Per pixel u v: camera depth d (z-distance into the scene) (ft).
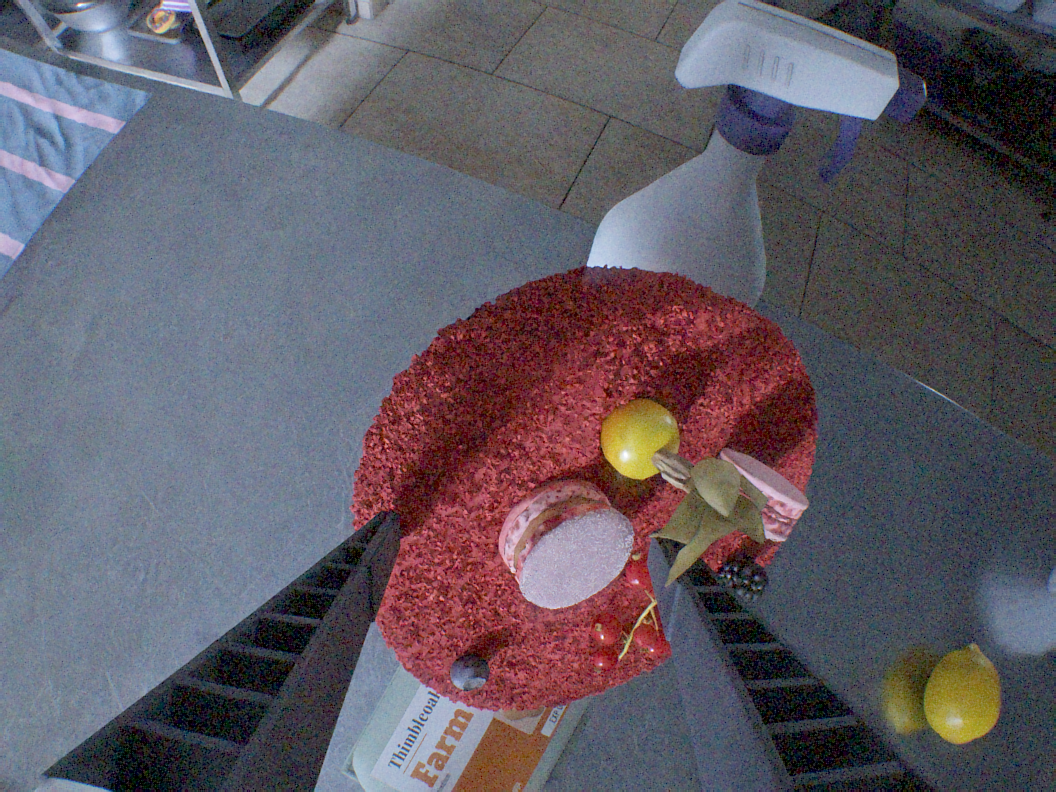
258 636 0.329
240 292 1.421
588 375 0.531
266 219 1.499
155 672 1.103
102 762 0.204
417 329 1.407
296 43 5.834
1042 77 5.456
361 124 5.393
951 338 4.950
